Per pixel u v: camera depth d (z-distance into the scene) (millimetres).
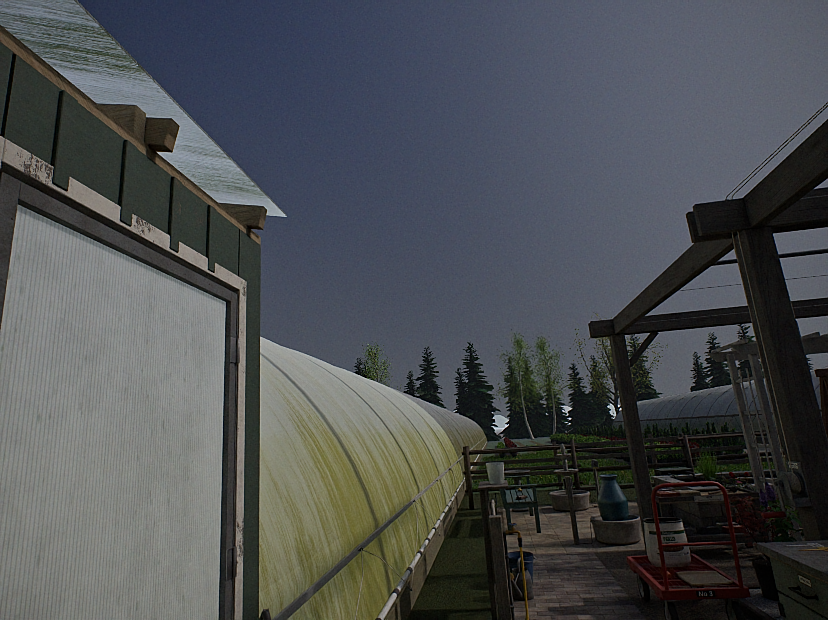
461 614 4105
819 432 2371
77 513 1072
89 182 1179
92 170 1193
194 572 1447
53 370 1051
